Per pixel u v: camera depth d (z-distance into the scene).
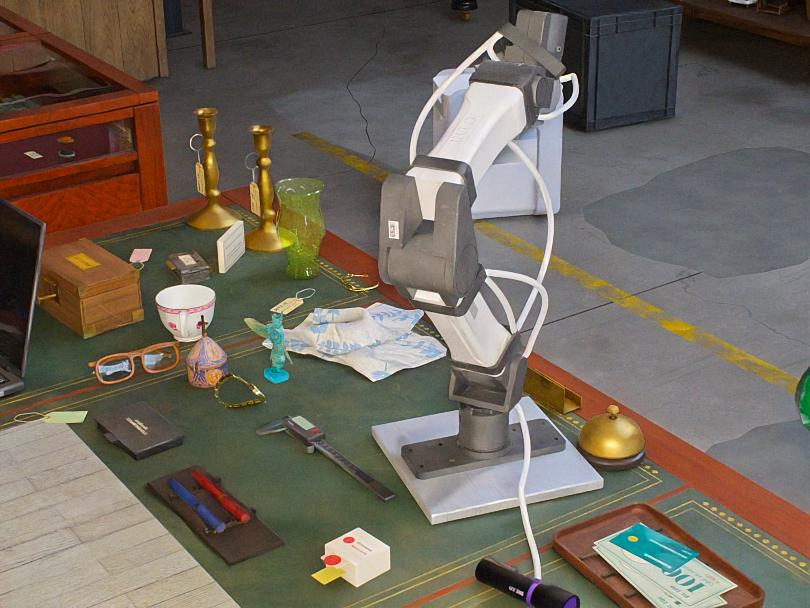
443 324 1.642
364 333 2.076
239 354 2.105
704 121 5.437
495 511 1.728
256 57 6.323
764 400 3.522
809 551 1.644
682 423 3.429
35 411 1.964
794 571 1.611
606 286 4.129
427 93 5.807
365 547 1.612
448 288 1.534
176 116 5.596
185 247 2.465
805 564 1.622
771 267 4.227
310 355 2.099
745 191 4.779
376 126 5.445
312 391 2.001
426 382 2.019
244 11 7.059
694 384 3.600
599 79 5.276
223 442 1.882
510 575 1.566
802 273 4.187
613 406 1.810
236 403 1.974
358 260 2.403
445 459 1.789
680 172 4.949
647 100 5.405
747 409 3.484
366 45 6.469
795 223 4.525
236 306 2.251
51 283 2.170
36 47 3.180
